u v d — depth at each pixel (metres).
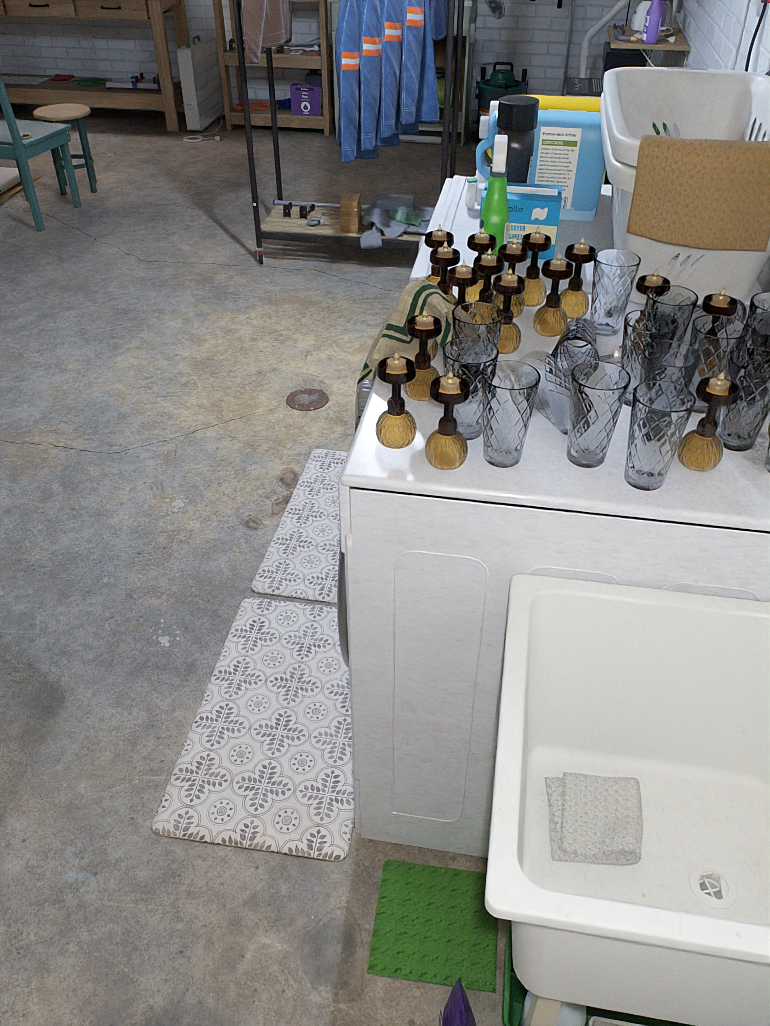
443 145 3.733
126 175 5.331
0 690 2.108
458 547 1.218
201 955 1.610
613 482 1.164
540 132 1.845
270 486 2.778
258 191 5.102
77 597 2.368
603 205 2.050
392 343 1.369
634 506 1.125
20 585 2.405
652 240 1.503
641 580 1.199
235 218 4.737
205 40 6.002
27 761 1.947
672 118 1.893
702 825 1.266
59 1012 1.531
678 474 1.180
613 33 3.980
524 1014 1.450
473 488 1.154
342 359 3.459
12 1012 1.531
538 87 6.010
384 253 4.347
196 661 2.186
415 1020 1.524
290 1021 1.521
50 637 2.249
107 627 2.278
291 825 1.811
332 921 1.662
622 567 1.190
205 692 2.100
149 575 2.440
